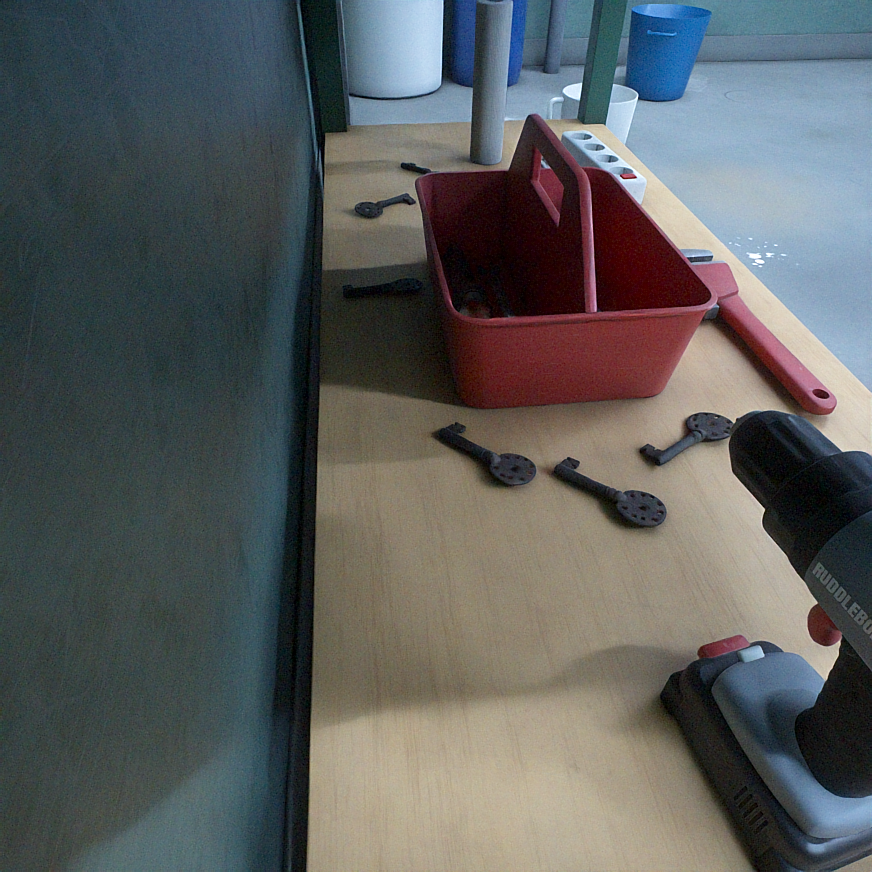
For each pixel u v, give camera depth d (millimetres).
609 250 814
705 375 694
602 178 827
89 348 199
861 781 301
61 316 183
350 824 371
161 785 231
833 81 2315
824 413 629
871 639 259
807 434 312
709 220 1424
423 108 2031
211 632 309
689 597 486
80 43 210
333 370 696
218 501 342
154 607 237
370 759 398
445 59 2397
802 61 2537
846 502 274
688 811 377
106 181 223
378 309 789
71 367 187
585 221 562
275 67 763
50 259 179
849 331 1095
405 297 811
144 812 214
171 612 255
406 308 791
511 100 2105
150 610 233
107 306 216
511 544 522
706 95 2167
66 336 185
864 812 318
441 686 433
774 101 2120
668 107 2060
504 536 528
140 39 272
